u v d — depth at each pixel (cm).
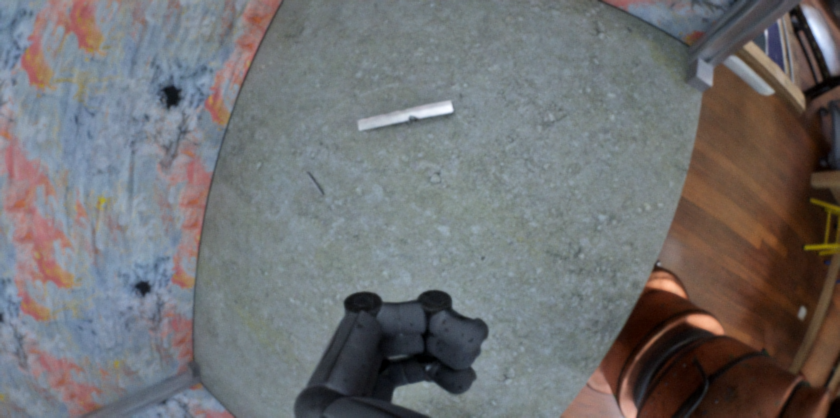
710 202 87.5
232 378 60.8
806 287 58.3
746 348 29.2
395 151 46.5
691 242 90.7
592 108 38.1
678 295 68.4
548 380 40.0
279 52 53.7
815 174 54.7
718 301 84.7
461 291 43.9
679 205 92.7
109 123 29.8
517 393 41.4
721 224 85.5
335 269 49.8
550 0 39.0
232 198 57.3
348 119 48.8
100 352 32.8
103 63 23.9
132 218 40.5
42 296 18.2
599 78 37.6
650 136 35.6
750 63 26.5
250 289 56.3
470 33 42.9
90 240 30.8
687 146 33.6
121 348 39.6
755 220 78.0
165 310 53.8
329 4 50.3
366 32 47.9
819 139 52.6
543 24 39.6
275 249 53.7
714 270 86.3
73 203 25.8
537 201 40.8
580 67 38.4
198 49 41.7
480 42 42.5
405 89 46.0
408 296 46.3
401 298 46.6
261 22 52.3
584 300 38.8
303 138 51.5
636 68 35.6
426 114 42.3
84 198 28.2
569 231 39.5
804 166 61.5
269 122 54.0
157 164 43.4
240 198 56.5
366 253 48.1
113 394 34.7
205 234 60.8
